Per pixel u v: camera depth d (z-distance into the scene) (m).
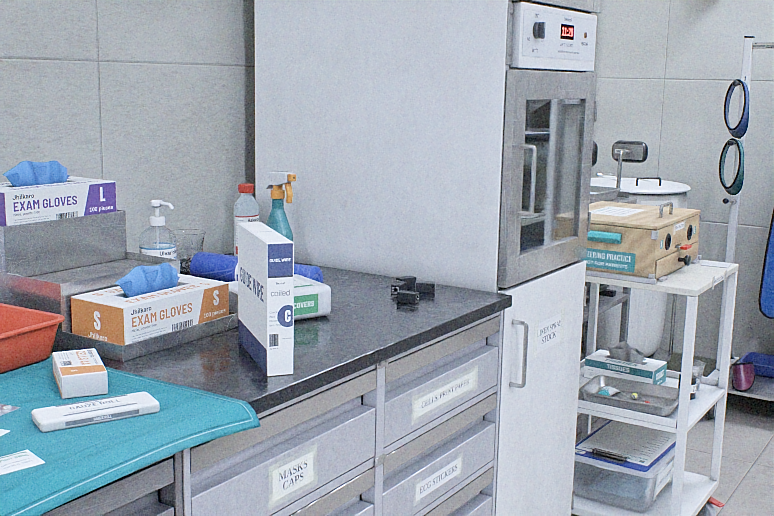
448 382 1.824
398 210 2.103
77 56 1.929
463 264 2.033
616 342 3.884
